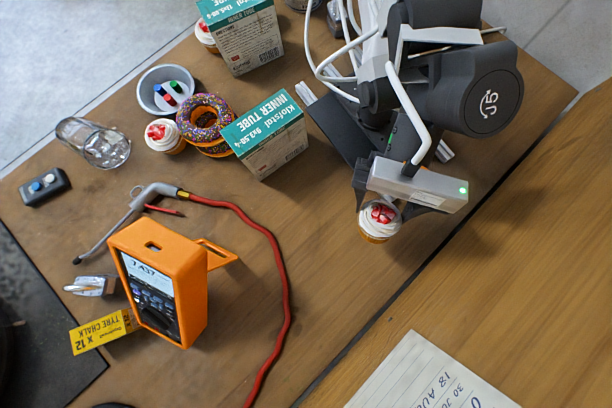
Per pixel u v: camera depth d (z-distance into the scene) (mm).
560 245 228
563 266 206
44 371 430
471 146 510
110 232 465
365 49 364
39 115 1466
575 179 295
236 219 483
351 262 467
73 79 1511
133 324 419
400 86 199
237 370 433
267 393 426
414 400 218
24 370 430
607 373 128
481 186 494
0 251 469
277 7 577
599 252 189
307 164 504
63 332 441
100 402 425
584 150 333
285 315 441
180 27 1579
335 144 484
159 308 352
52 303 451
